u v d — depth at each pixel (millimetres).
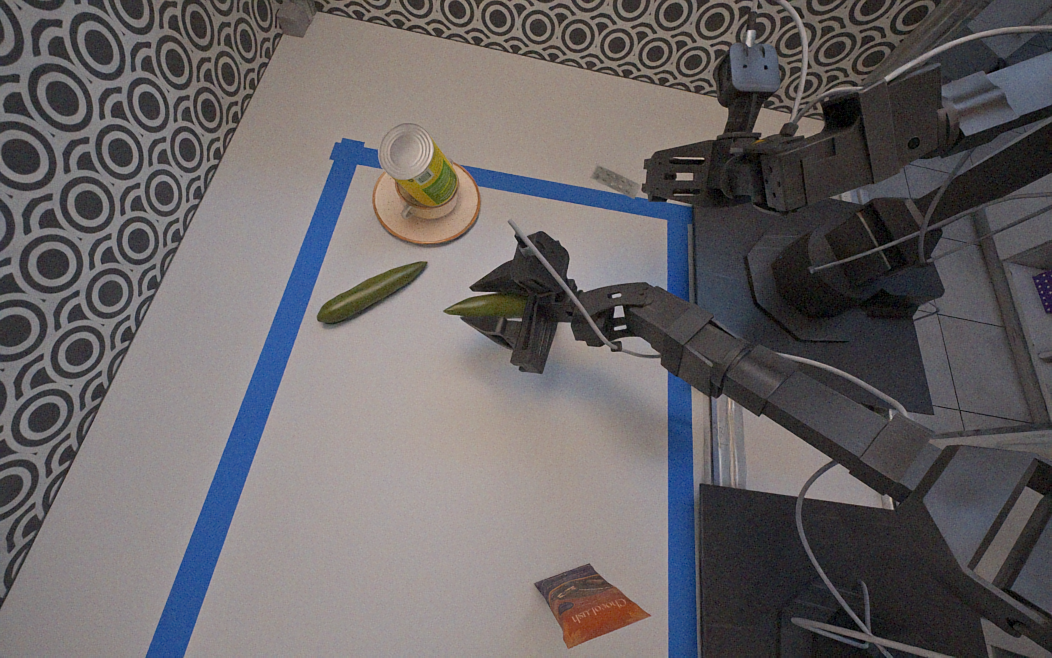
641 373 645
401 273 617
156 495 507
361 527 524
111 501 499
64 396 485
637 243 727
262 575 494
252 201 657
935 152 310
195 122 610
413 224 674
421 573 516
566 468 582
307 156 698
